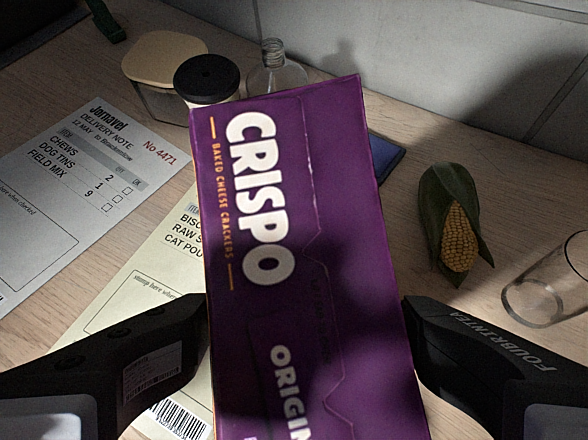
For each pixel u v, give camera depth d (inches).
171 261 18.01
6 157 21.82
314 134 4.83
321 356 4.39
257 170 4.81
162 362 4.39
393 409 4.26
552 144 19.96
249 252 4.66
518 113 19.62
